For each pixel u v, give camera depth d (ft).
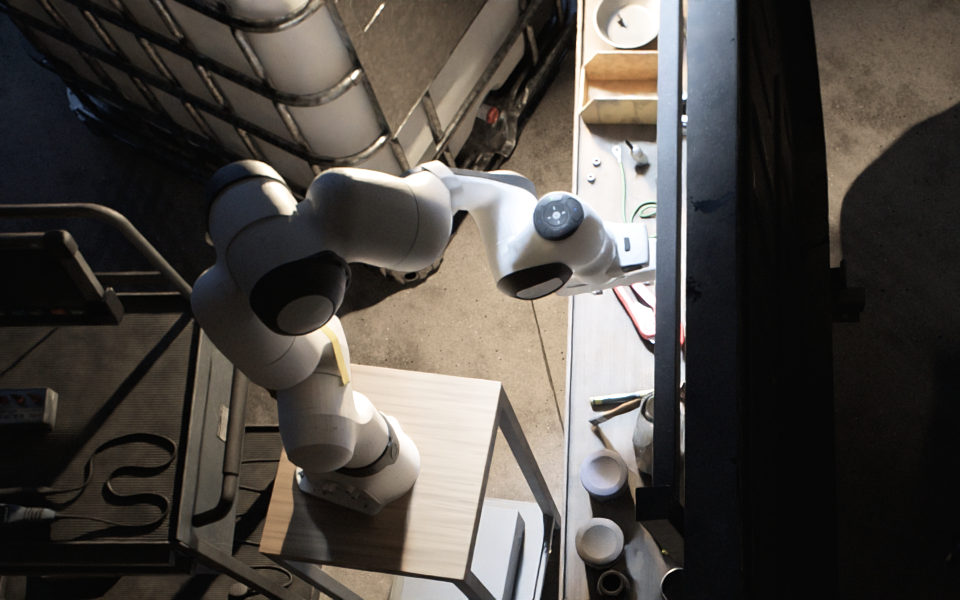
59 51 8.900
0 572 6.681
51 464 6.388
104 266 9.848
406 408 6.260
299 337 4.517
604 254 5.023
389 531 6.095
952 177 9.594
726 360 4.046
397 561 6.052
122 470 6.355
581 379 6.294
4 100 10.317
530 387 9.353
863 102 9.813
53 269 5.767
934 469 8.990
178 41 7.502
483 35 8.644
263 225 3.946
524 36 9.221
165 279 6.268
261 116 7.948
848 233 9.524
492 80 9.115
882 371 9.212
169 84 8.149
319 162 7.938
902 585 8.782
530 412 9.300
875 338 9.284
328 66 7.182
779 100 7.518
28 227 9.984
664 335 4.411
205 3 6.627
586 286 5.508
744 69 6.034
